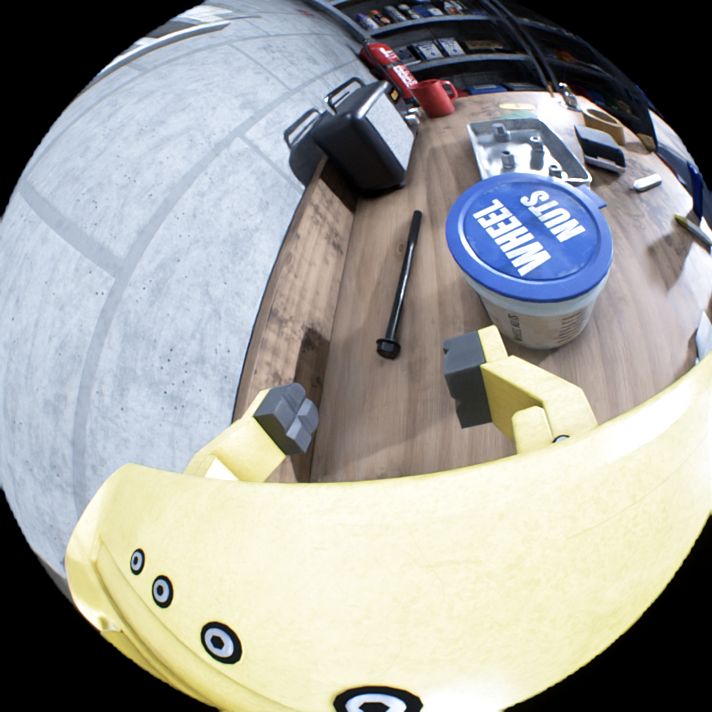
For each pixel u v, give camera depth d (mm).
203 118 185
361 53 654
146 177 147
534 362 197
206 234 214
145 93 92
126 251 145
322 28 450
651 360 127
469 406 63
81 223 97
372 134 280
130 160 124
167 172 166
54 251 77
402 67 726
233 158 233
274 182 291
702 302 73
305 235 302
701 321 71
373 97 281
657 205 125
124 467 70
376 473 233
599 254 110
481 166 274
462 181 316
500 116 338
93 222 109
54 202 58
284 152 308
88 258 113
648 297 138
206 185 208
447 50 736
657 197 122
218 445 73
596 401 154
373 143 291
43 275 70
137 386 153
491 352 57
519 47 514
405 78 783
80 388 108
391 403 254
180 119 158
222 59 165
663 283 125
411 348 264
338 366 302
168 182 170
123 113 83
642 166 134
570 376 175
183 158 178
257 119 260
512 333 195
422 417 233
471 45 682
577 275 117
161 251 174
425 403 236
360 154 310
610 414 142
